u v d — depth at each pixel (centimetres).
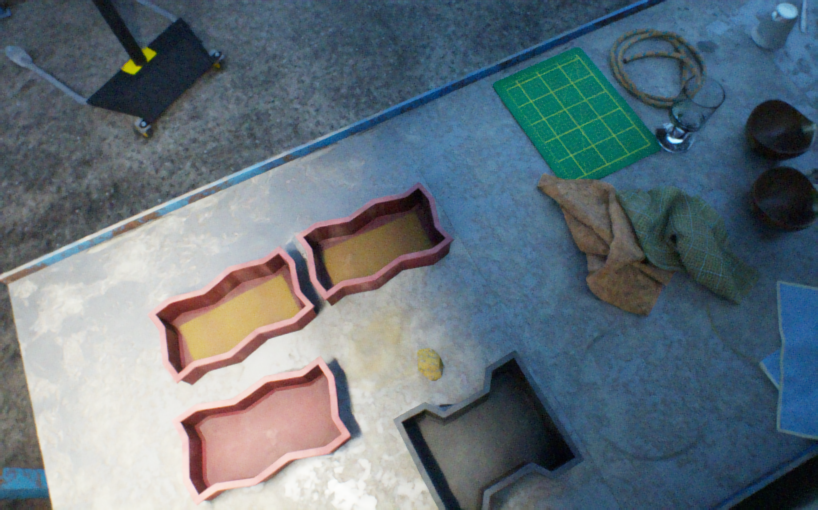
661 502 84.9
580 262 101.6
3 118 221.4
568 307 98.2
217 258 104.6
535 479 87.1
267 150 210.1
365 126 114.5
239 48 231.4
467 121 115.3
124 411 93.5
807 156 109.1
